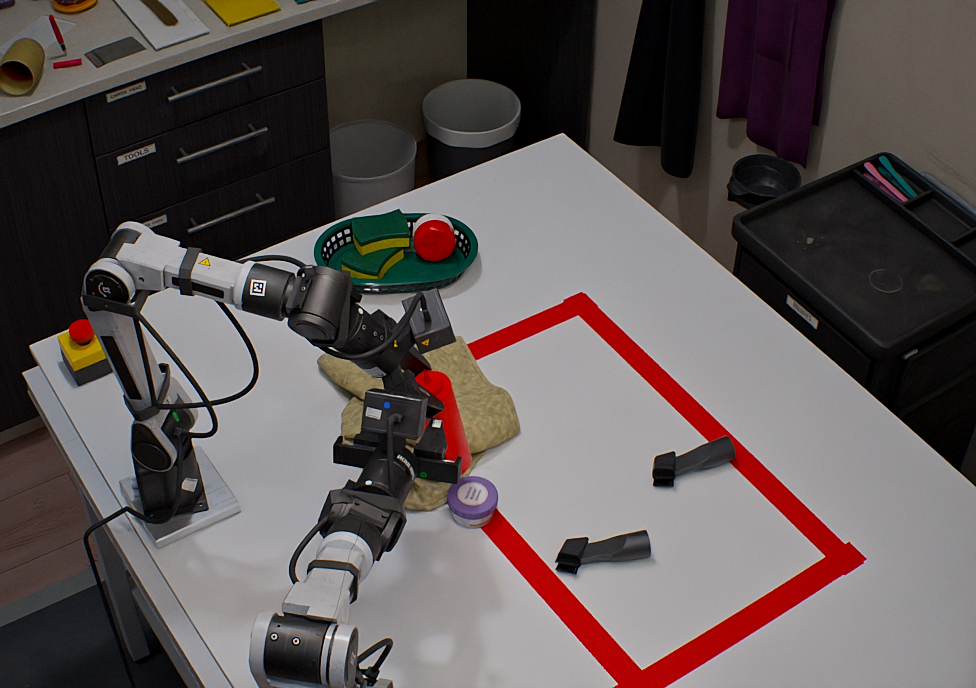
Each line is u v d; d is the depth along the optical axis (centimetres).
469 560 187.0
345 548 142.2
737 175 257.5
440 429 168.1
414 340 167.9
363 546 142.2
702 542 189.2
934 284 232.2
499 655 175.7
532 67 365.8
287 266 231.2
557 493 195.7
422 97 395.3
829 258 236.9
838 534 189.9
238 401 208.4
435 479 162.7
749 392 210.3
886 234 242.0
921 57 249.1
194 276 160.9
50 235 282.5
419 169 394.5
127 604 259.6
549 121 368.7
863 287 231.4
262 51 285.9
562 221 240.2
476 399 205.8
